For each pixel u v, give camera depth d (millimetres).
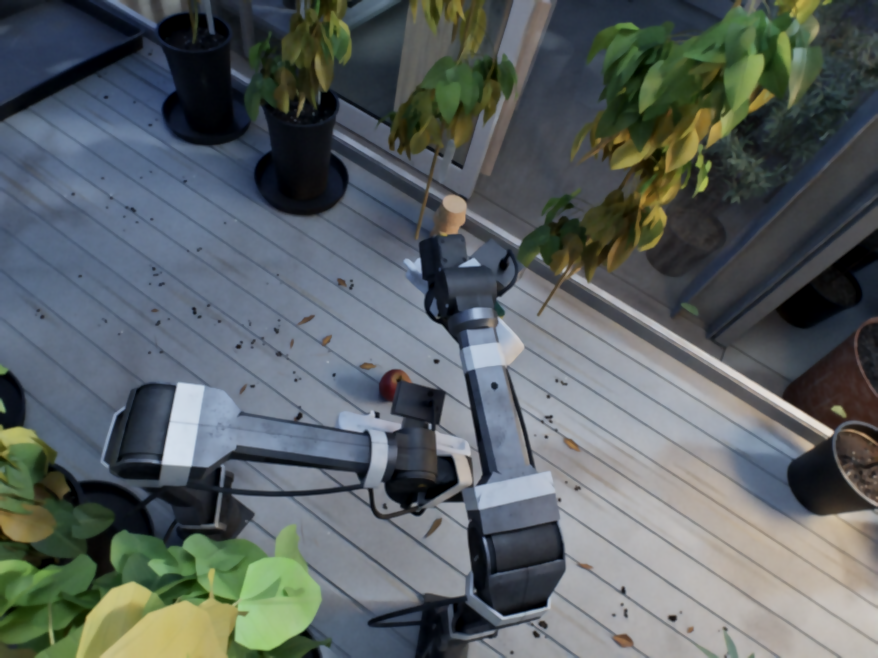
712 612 918
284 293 1110
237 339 1035
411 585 857
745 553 984
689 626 897
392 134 952
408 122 888
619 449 1054
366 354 1068
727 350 2234
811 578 980
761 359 2241
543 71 3134
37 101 1272
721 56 562
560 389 1104
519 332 1163
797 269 1818
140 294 1053
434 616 715
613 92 678
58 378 932
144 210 1160
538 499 515
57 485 579
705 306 2237
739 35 544
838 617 950
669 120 657
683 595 927
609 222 822
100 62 1360
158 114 1330
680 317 2286
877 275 2688
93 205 1143
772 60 561
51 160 1189
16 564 249
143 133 1282
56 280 1033
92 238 1098
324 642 322
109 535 742
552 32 3406
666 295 2340
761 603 939
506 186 2533
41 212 1110
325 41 931
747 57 552
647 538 967
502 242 1255
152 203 1174
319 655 758
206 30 1197
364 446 581
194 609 113
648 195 852
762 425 1146
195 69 1157
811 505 1038
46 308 1002
